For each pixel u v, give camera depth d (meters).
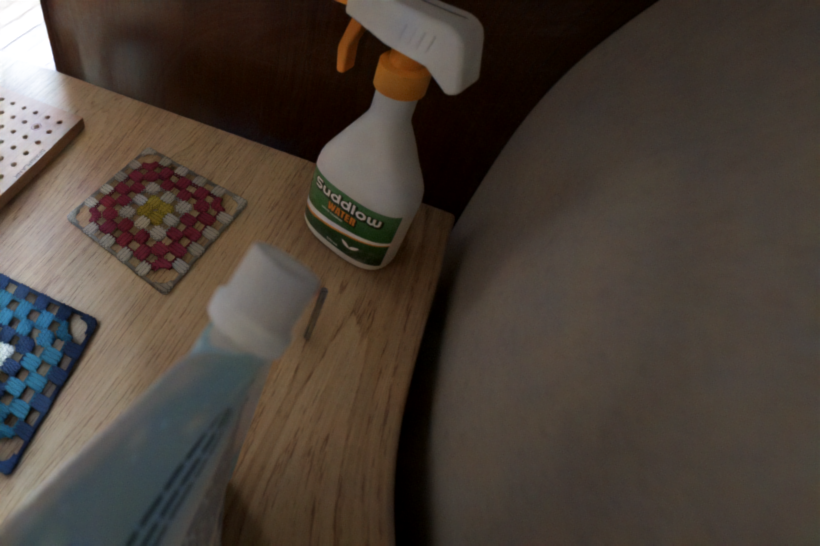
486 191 0.407
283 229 0.419
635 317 0.188
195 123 0.541
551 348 0.215
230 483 0.282
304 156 0.569
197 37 0.563
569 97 0.326
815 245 0.167
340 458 0.284
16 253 0.439
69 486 0.089
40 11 2.525
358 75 0.463
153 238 0.429
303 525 0.265
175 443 0.110
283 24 0.483
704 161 0.204
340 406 0.305
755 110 0.207
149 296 0.388
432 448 0.296
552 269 0.236
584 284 0.213
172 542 0.121
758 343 0.163
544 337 0.221
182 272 0.396
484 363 0.262
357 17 0.290
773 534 0.154
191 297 0.383
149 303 0.384
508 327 0.251
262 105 0.563
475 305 0.307
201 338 0.108
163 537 0.115
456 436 0.269
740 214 0.183
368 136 0.318
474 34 0.244
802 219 0.173
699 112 0.223
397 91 0.284
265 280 0.108
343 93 0.486
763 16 0.247
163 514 0.112
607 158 0.245
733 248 0.178
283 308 0.107
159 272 0.403
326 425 0.297
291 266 0.112
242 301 0.110
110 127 0.556
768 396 0.158
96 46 0.690
